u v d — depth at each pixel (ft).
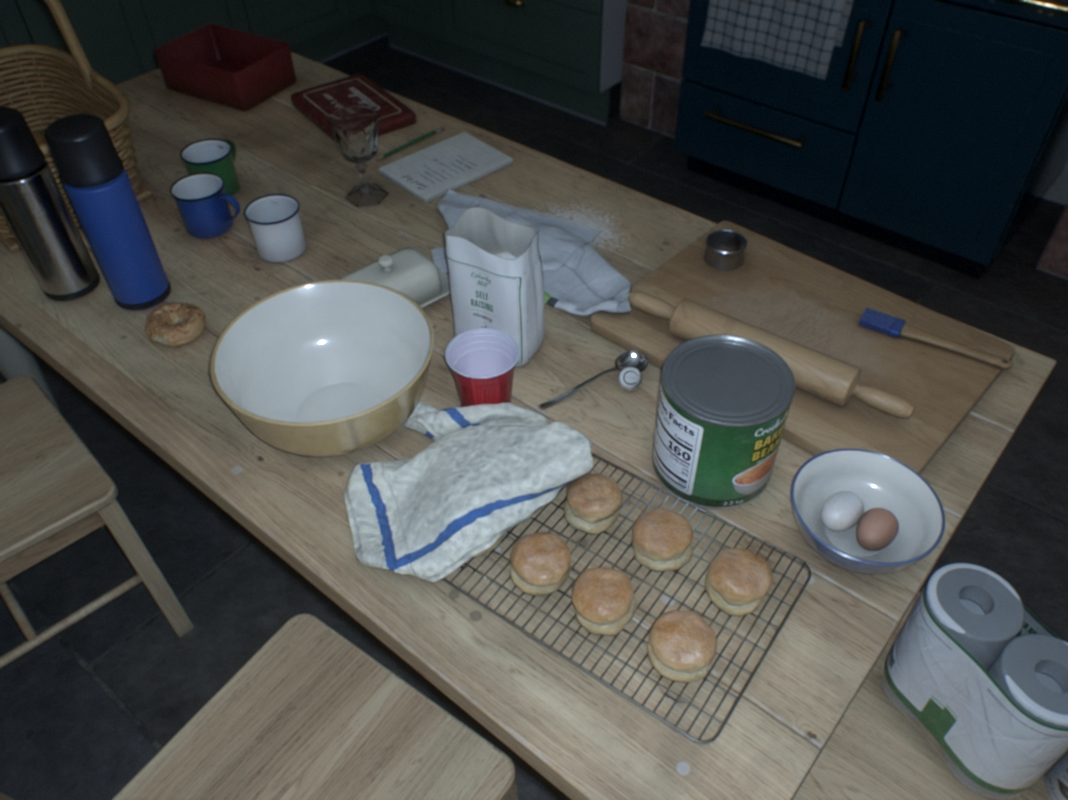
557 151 10.613
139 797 3.715
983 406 3.870
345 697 4.026
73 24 9.508
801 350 3.770
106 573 6.316
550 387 3.992
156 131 5.794
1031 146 7.423
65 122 3.868
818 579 3.238
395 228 4.939
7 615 6.074
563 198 5.140
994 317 8.256
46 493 4.920
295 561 3.380
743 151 9.309
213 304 4.461
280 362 3.926
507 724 2.855
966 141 7.737
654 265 4.654
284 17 11.487
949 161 7.933
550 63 10.798
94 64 9.873
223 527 6.599
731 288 4.385
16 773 5.290
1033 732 3.241
